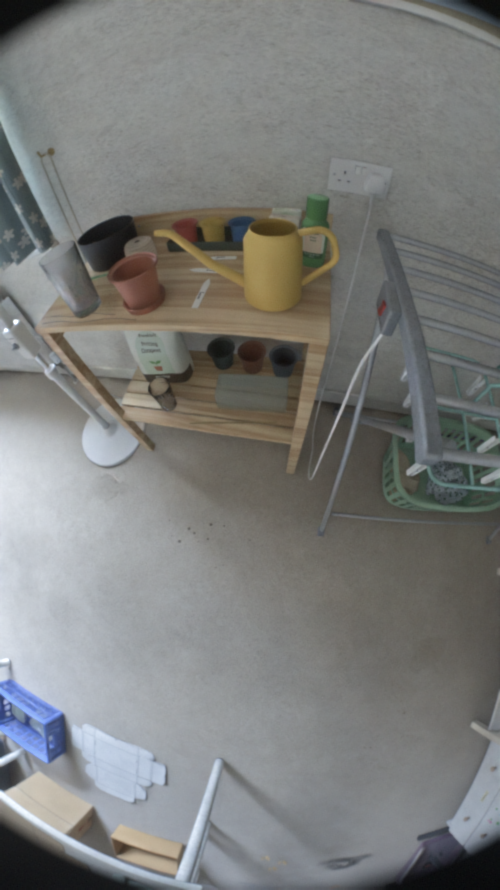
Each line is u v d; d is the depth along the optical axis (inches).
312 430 50.56
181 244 15.58
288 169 18.65
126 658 33.29
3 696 22.70
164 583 39.45
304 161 17.67
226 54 8.51
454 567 38.43
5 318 22.17
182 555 41.49
